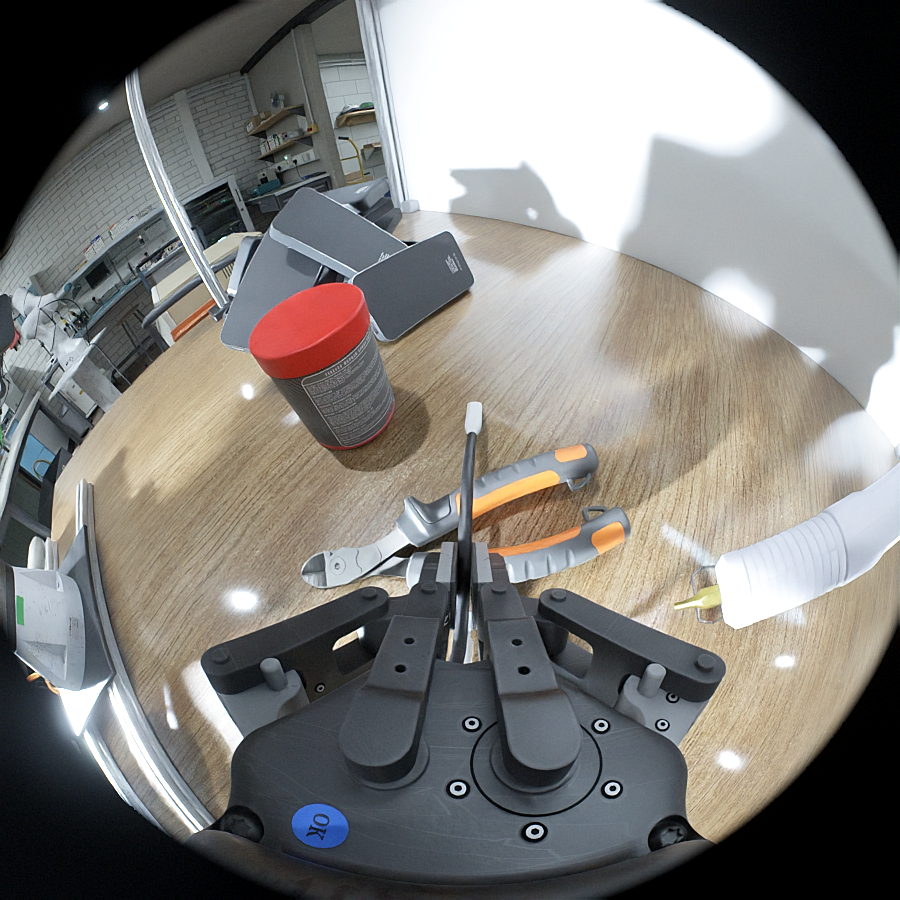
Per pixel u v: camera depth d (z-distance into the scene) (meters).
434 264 0.283
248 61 0.894
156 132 0.920
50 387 1.048
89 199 0.795
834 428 0.171
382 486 0.197
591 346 0.257
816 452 0.163
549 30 0.143
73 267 1.033
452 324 0.289
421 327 0.291
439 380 0.246
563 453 0.167
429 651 0.056
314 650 0.062
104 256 1.288
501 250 0.392
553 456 0.167
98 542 0.179
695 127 0.163
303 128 1.553
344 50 1.438
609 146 0.265
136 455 0.242
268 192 1.981
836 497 0.133
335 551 0.167
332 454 0.215
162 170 0.183
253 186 2.147
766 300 0.255
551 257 0.371
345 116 2.151
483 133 0.355
